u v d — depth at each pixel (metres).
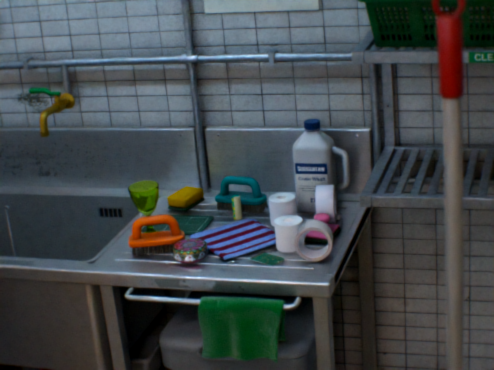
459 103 1.150
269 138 2.900
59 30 2.997
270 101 2.881
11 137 3.163
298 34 2.782
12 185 3.230
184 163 3.012
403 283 2.968
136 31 2.924
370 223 2.895
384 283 2.986
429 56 2.273
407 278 2.958
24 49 3.057
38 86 3.090
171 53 2.917
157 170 3.048
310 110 2.855
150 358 3.113
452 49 1.122
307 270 2.427
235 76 2.885
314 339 2.623
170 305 3.243
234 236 2.650
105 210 3.076
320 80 2.813
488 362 2.980
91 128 3.072
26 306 2.702
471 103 2.707
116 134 3.045
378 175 2.580
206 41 2.871
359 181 2.867
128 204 3.046
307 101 2.848
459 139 1.165
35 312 2.701
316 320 2.396
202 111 2.956
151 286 2.487
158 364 3.225
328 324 2.391
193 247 2.513
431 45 2.311
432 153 2.713
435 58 2.271
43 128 2.881
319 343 2.417
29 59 3.034
